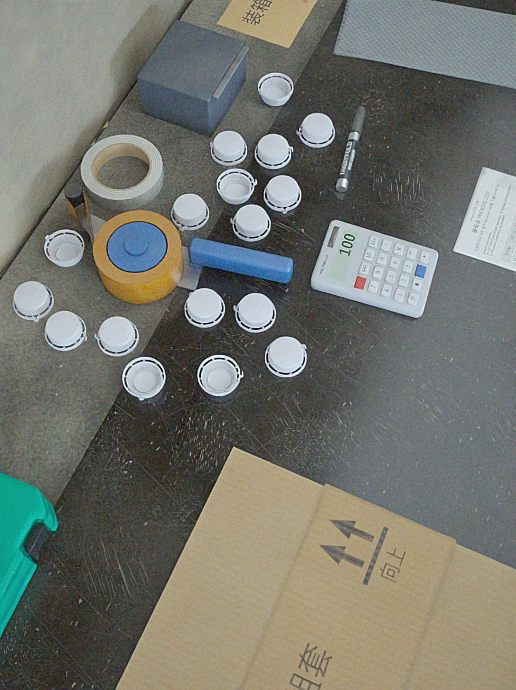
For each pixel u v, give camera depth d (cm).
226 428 92.5
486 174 108.7
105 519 87.9
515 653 81.0
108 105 113.7
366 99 114.7
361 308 99.5
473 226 104.9
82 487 89.5
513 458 90.9
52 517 85.0
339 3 123.4
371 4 122.9
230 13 122.2
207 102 105.2
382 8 122.5
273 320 98.2
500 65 117.3
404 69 117.3
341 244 101.5
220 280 101.4
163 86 106.3
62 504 88.6
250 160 109.9
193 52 108.6
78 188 100.9
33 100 95.4
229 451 91.3
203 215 104.4
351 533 86.4
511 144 111.0
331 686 79.7
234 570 84.7
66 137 106.0
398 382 95.1
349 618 82.5
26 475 90.1
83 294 100.5
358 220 105.4
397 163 109.6
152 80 106.5
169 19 121.6
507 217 105.5
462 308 99.5
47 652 81.8
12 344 97.4
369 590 83.8
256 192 107.5
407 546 85.8
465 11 122.3
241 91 115.4
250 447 91.5
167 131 112.1
